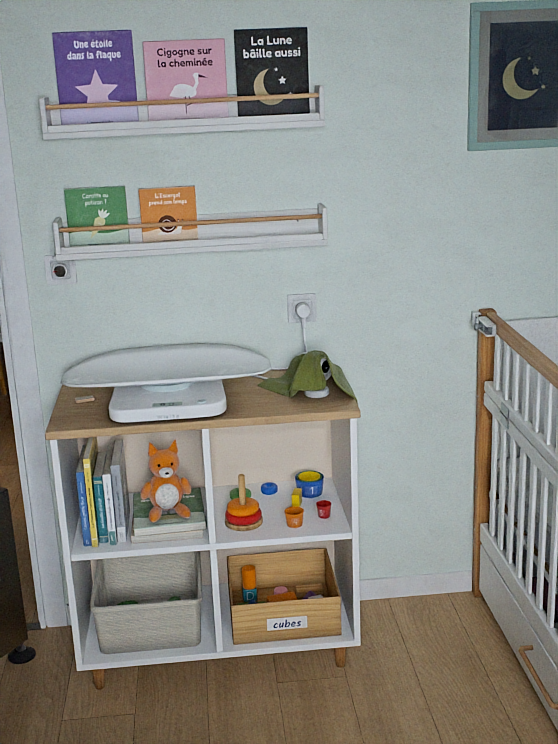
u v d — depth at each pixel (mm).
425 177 2699
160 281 2716
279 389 2613
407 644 2835
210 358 2685
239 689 2666
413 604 3035
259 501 2780
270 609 2656
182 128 2497
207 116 2567
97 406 2564
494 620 2934
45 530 2894
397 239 2744
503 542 2805
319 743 2447
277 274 2742
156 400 2471
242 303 2757
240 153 2633
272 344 2801
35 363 2740
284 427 2856
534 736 2441
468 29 2592
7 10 2472
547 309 2849
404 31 2579
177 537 2576
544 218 2766
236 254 2714
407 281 2783
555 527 2345
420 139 2667
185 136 2606
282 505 2750
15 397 2762
